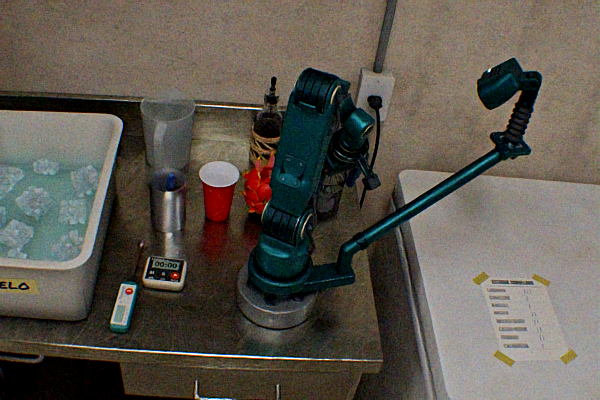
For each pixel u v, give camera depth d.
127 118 1.479
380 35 1.394
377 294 1.645
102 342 1.076
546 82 1.511
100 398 1.649
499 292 1.281
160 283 1.171
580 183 1.609
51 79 1.427
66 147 1.303
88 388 1.663
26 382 1.643
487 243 1.386
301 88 0.932
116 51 1.393
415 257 1.339
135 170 1.421
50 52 1.379
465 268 1.320
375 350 1.147
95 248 1.126
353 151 1.224
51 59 1.391
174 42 1.390
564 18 1.392
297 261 1.086
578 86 1.522
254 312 1.137
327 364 1.127
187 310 1.157
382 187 1.715
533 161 1.681
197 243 1.284
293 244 1.063
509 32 1.415
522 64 1.474
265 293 1.142
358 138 1.128
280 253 1.073
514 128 1.083
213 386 1.167
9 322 1.072
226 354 1.098
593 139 1.639
